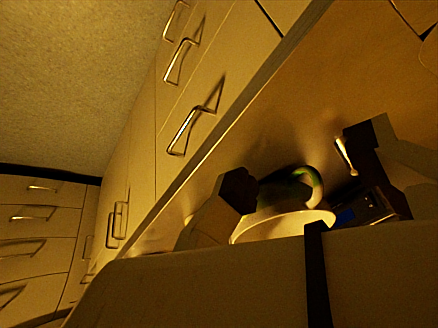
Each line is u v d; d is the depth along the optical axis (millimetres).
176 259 82
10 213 1311
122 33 1016
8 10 937
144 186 699
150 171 682
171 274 77
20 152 1430
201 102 485
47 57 1045
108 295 94
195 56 578
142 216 649
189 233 100
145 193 674
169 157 574
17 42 1002
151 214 512
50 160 1521
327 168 459
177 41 755
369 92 318
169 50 817
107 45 1042
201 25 593
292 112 321
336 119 349
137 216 690
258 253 61
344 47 256
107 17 961
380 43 262
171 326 63
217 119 410
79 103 1240
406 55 282
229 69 414
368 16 235
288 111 318
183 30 725
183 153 505
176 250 98
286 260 54
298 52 251
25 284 1191
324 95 307
